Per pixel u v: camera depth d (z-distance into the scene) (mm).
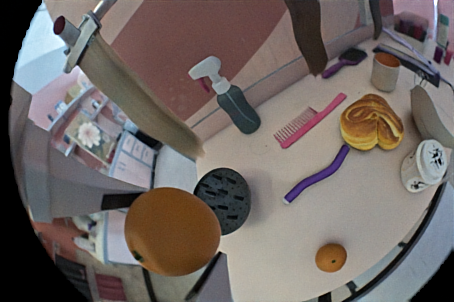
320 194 196
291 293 91
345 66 345
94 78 96
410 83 186
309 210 187
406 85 193
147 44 209
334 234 140
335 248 104
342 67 349
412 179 92
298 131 291
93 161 1086
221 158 350
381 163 163
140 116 161
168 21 198
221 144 382
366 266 69
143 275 600
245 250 180
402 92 195
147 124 169
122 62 113
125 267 496
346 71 331
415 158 93
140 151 1828
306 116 310
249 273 144
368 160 182
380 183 146
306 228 169
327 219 162
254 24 268
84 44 61
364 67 304
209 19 230
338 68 335
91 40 67
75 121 782
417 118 115
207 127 393
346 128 207
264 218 212
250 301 95
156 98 161
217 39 266
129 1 125
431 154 64
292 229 178
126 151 1528
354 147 205
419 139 125
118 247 335
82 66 75
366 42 365
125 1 120
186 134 217
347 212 152
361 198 152
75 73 992
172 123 193
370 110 187
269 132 333
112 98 125
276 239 177
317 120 284
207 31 246
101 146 1137
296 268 125
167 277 659
